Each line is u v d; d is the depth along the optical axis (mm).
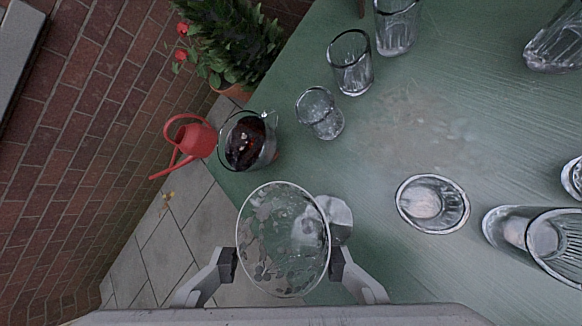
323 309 90
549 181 157
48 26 701
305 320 85
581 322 137
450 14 216
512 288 156
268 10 832
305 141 275
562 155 157
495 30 194
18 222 988
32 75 742
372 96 241
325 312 89
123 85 944
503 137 176
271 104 320
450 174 189
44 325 1302
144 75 977
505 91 181
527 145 167
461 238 176
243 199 310
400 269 194
